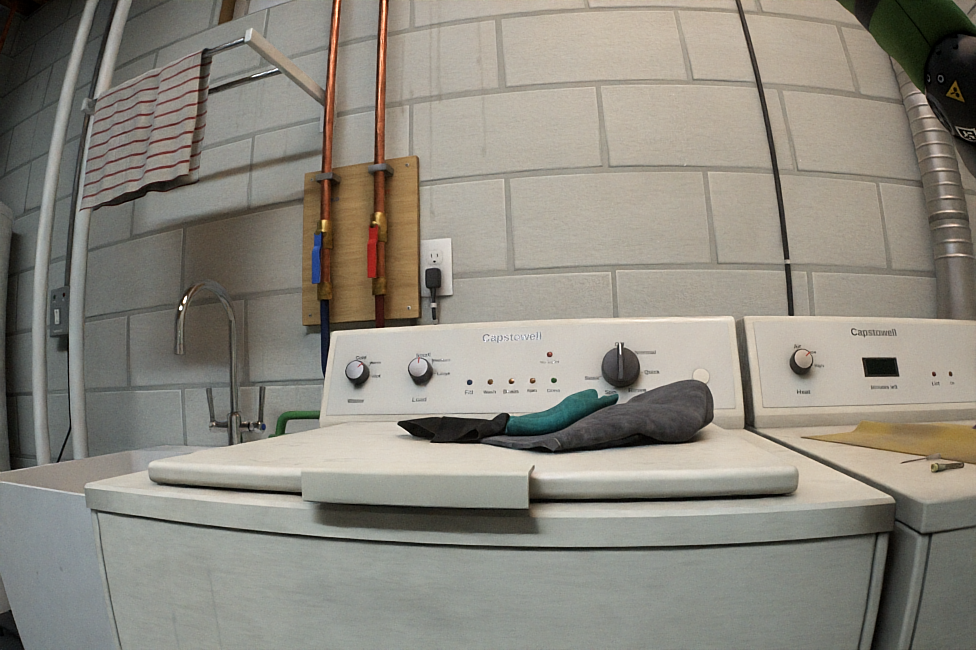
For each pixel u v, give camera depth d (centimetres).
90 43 143.8
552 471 41.7
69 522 71.3
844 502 34.5
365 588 42.4
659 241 109.5
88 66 143.6
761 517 35.8
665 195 108.7
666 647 37.7
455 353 98.1
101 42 138.8
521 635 40.0
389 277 119.5
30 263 149.8
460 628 40.9
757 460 41.1
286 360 127.8
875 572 34.1
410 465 42.3
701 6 103.6
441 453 53.3
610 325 93.7
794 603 35.5
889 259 98.1
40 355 116.9
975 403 74.1
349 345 103.1
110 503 48.0
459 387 96.0
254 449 58.6
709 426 68.5
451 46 116.7
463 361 97.3
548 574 39.4
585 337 94.0
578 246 113.0
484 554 40.3
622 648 38.4
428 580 41.3
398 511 41.4
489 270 117.2
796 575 35.4
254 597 44.8
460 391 95.7
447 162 118.0
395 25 119.4
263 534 44.3
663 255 109.4
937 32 22.8
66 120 115.8
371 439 66.9
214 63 130.9
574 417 60.2
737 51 102.7
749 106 103.3
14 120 154.0
